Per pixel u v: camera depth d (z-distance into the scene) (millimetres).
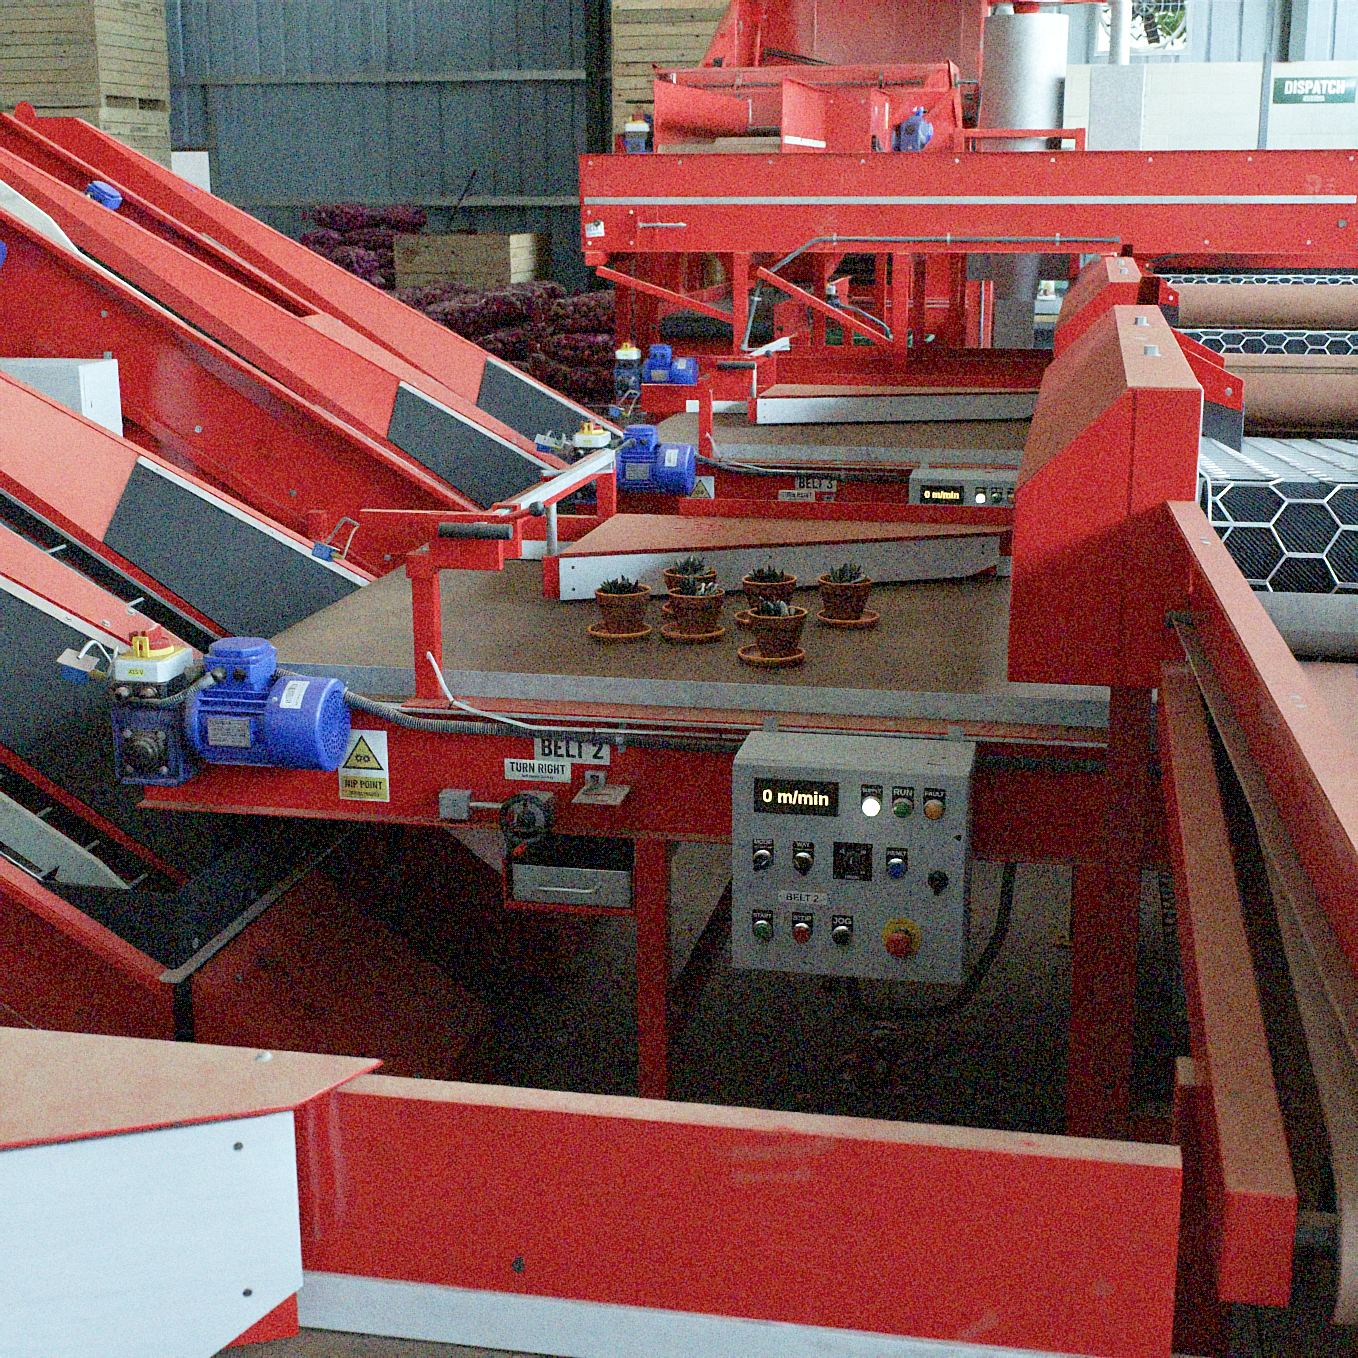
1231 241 8596
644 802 3286
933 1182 1385
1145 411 2724
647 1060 3365
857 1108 3803
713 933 3882
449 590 4271
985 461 6120
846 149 10827
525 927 4375
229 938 3438
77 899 3299
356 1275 1500
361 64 21673
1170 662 2784
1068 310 6196
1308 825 1799
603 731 3245
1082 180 8658
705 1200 1425
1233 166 8521
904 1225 1398
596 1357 1465
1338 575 2756
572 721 3277
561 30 21127
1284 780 1936
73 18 21551
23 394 5174
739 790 3008
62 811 3941
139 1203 1406
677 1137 1417
